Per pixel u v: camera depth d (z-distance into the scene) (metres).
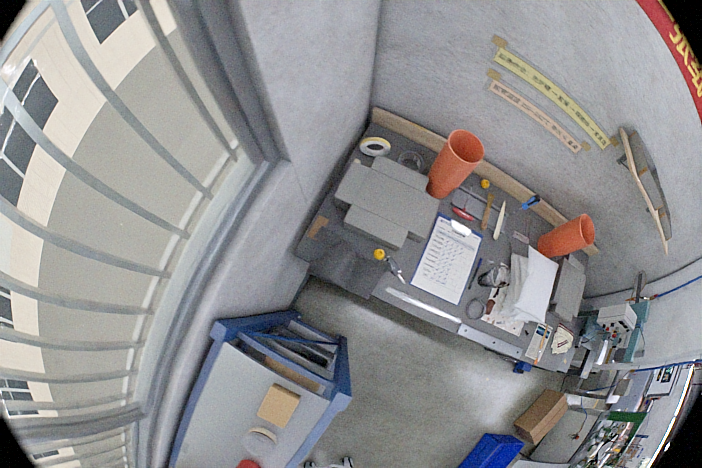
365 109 1.075
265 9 0.268
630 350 0.411
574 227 0.735
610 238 0.775
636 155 0.300
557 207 0.945
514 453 1.108
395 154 1.117
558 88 0.484
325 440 1.457
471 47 0.577
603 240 0.833
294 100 0.518
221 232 0.591
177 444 0.506
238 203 0.610
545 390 1.471
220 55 0.297
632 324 0.455
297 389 0.603
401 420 1.504
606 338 0.702
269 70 0.381
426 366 1.620
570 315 0.854
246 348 0.903
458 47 0.605
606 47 0.182
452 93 0.801
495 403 1.497
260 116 0.494
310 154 0.770
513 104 0.673
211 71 0.315
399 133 1.138
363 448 1.435
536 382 1.513
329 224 1.034
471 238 1.016
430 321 0.935
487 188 1.081
